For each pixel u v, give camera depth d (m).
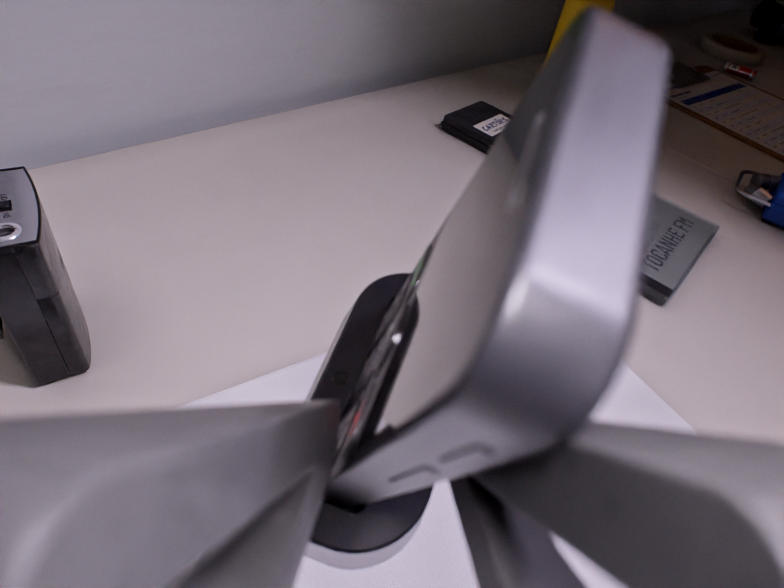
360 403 0.112
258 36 0.476
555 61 0.069
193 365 0.290
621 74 0.057
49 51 0.374
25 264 0.218
